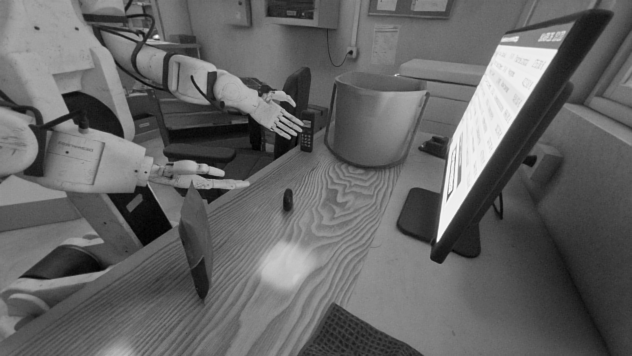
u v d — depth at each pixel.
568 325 0.409
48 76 0.416
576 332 0.400
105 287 0.406
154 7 2.504
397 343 0.346
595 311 0.424
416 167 0.870
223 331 0.361
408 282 0.457
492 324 0.400
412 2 1.851
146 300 0.392
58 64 0.443
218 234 0.525
